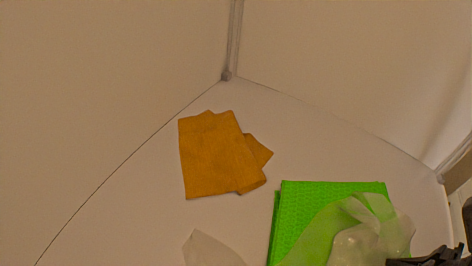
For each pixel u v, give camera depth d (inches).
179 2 11.47
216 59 20.73
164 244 10.02
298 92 22.20
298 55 19.09
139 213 11.15
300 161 15.74
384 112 17.32
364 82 16.80
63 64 6.34
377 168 15.90
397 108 16.01
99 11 6.70
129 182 12.65
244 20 19.24
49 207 7.65
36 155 6.33
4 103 3.82
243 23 19.56
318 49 17.44
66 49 6.12
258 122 18.77
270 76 22.74
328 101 20.76
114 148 12.31
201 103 20.09
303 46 18.10
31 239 6.11
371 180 14.78
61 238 8.36
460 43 6.97
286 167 15.17
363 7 11.99
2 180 4.23
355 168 15.68
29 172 6.00
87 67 7.82
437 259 3.43
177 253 9.76
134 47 10.25
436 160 15.44
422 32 9.63
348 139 18.51
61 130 7.63
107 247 9.05
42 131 6.42
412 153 17.55
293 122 19.38
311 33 16.67
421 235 10.31
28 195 6.02
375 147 18.13
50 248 7.52
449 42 7.96
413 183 14.70
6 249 3.94
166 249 9.82
